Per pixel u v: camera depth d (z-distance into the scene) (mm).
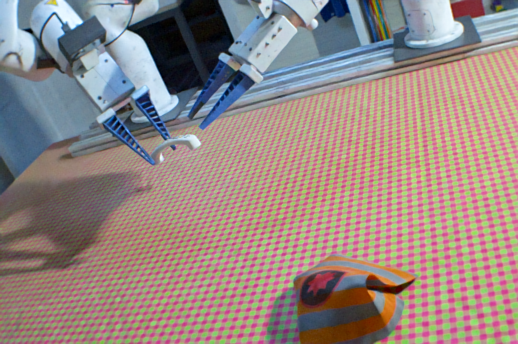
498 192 689
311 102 1162
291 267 715
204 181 1021
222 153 1100
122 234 958
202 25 5313
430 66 1107
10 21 826
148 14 1261
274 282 701
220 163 1063
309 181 887
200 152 1144
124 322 737
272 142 1061
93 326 753
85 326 759
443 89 997
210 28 5316
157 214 975
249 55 780
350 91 1140
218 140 1164
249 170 995
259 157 1025
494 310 532
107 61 855
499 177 715
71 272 906
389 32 2423
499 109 864
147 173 1150
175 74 5021
